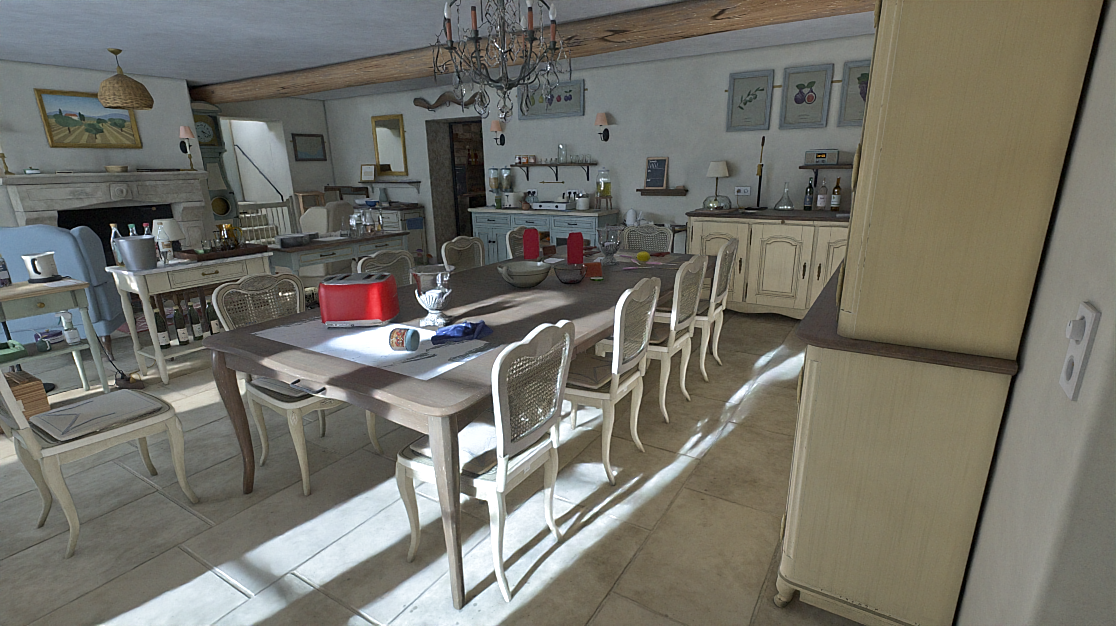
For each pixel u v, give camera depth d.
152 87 5.971
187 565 2.023
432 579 1.930
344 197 8.718
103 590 1.911
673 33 3.622
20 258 3.747
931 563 1.496
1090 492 0.858
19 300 3.023
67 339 3.303
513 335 2.207
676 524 2.198
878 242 1.367
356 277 2.391
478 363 1.903
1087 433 0.846
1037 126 1.157
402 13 3.697
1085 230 0.989
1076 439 0.871
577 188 6.435
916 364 1.391
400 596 1.857
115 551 2.105
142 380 3.814
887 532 1.537
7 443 2.962
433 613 1.784
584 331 2.241
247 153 8.540
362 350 2.059
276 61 5.281
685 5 3.510
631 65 5.718
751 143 5.291
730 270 3.665
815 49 4.814
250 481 2.446
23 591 1.913
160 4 3.403
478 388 1.691
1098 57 1.079
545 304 2.684
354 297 2.293
